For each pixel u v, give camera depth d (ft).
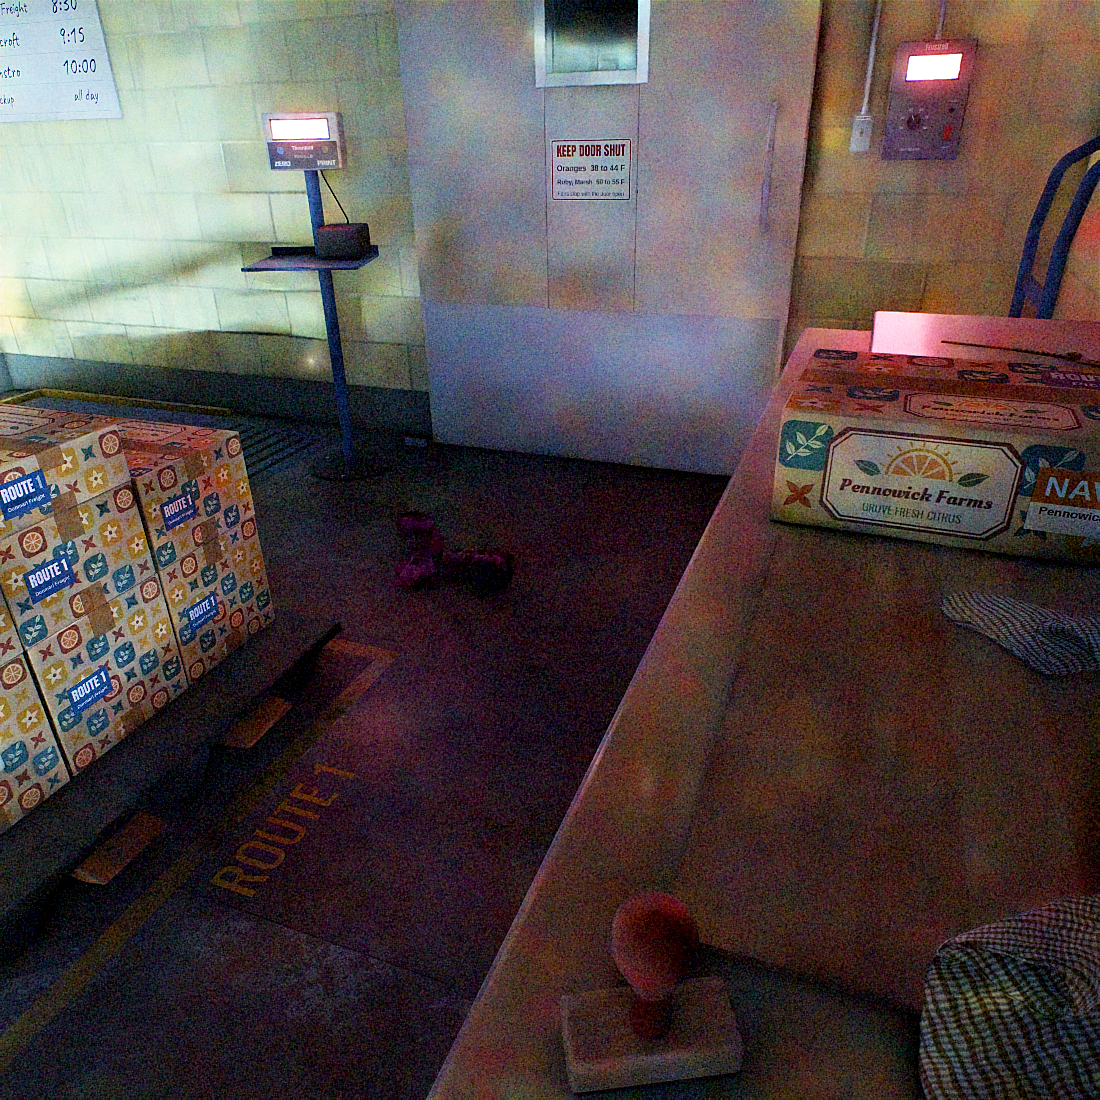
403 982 4.310
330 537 9.166
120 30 11.206
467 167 9.925
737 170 8.883
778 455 2.290
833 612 1.900
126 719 5.411
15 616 4.568
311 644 6.389
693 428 10.323
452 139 9.844
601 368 10.417
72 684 4.980
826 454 2.236
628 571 8.314
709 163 8.952
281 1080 3.873
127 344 13.629
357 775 5.722
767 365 9.659
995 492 2.107
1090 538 2.065
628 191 9.378
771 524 2.367
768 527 2.350
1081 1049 0.961
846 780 1.408
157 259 12.653
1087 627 1.687
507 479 10.613
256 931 4.607
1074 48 7.747
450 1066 1.005
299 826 5.304
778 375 9.669
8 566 4.485
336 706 6.423
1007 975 1.011
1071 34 7.711
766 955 1.112
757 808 1.354
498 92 9.422
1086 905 1.080
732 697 1.622
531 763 5.797
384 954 4.461
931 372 2.527
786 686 1.650
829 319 9.555
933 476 2.150
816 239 9.240
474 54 9.337
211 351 13.055
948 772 1.421
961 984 1.038
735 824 1.324
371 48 10.095
